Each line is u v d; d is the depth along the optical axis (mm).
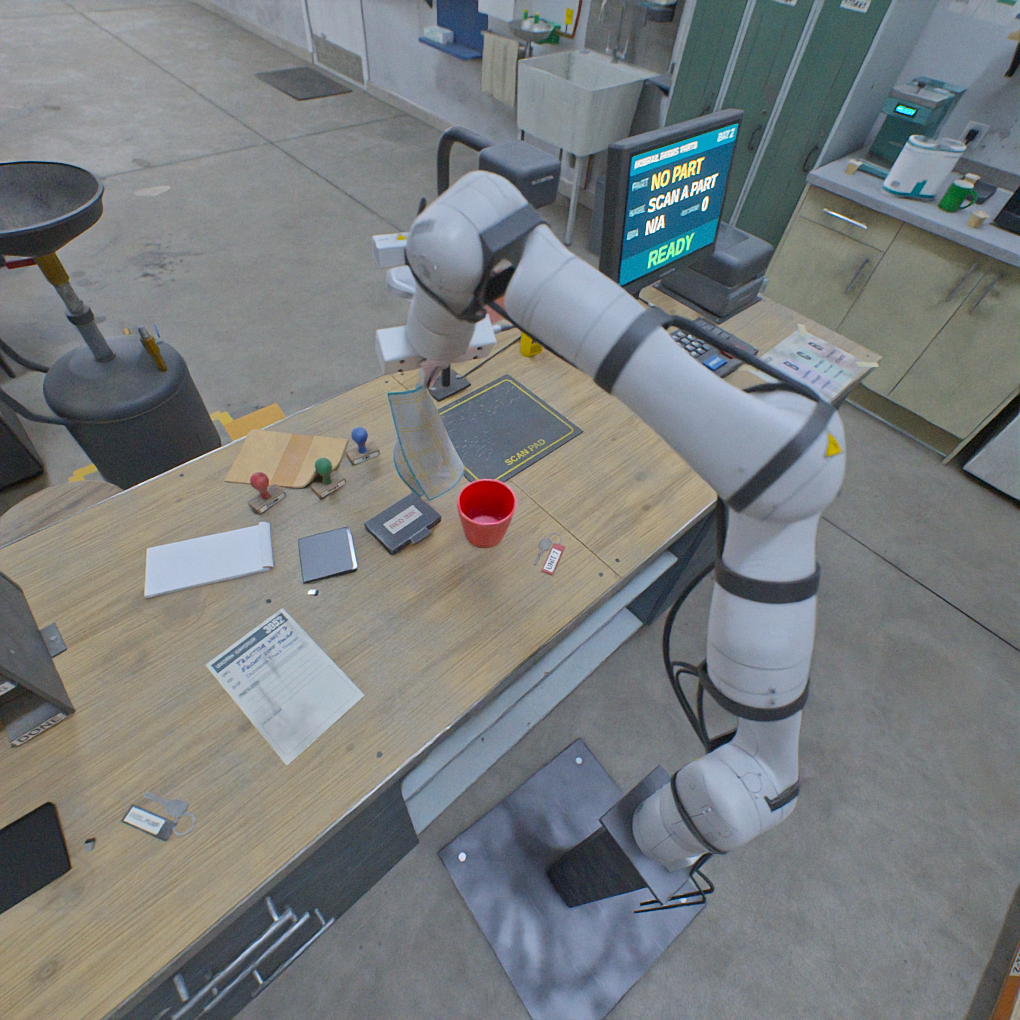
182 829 731
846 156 2605
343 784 778
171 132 4488
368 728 827
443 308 515
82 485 1429
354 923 1433
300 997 1339
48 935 656
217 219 3659
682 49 2738
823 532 2355
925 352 2495
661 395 414
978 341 2332
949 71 2423
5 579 880
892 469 2624
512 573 1011
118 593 934
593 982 1384
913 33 2362
